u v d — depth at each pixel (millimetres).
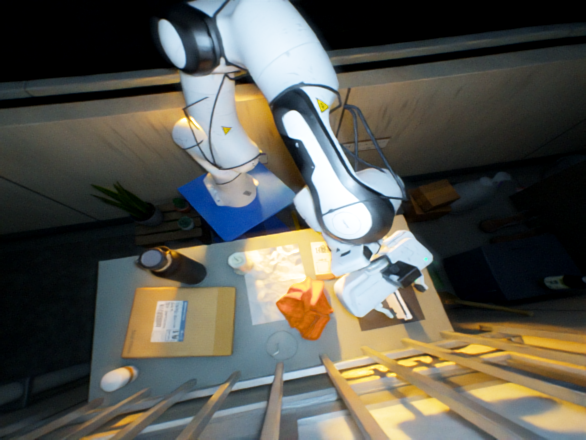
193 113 604
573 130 1701
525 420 388
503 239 1820
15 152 1067
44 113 967
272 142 1283
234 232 988
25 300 1694
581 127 1681
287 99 340
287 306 724
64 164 1182
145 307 712
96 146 1105
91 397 651
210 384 662
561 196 1657
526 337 710
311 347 697
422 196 1681
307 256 797
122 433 369
